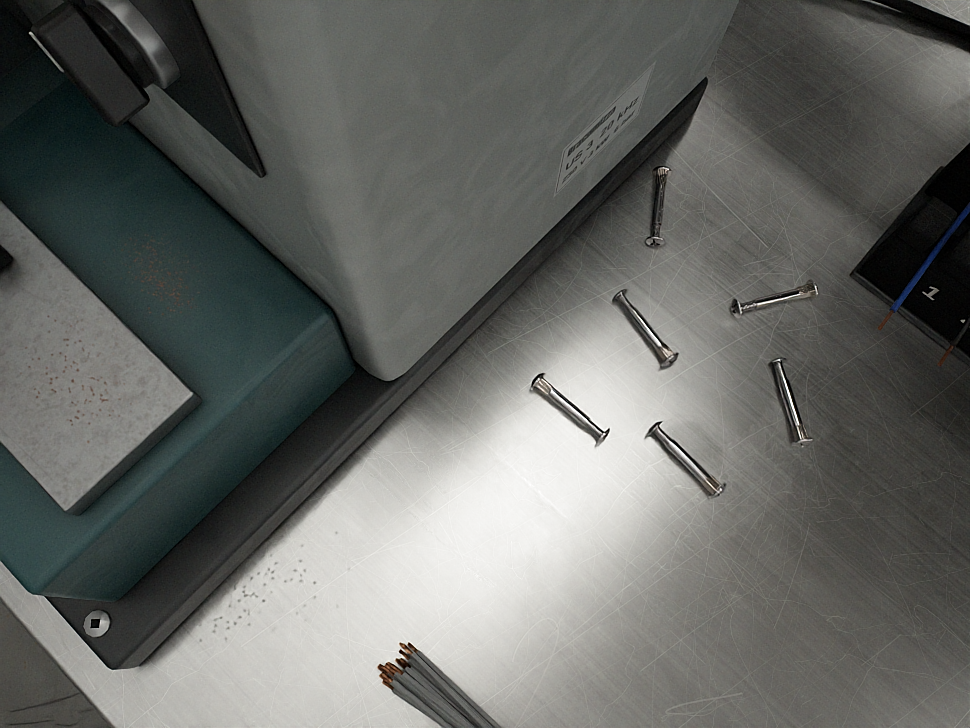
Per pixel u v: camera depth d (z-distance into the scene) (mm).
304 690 391
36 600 401
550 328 449
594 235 466
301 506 417
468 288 379
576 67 293
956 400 441
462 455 427
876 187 478
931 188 464
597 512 419
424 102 225
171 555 380
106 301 333
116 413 307
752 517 420
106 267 338
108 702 388
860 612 407
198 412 320
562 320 450
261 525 387
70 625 371
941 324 439
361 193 234
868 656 401
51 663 1215
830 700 395
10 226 329
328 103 192
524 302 453
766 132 488
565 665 397
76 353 314
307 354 341
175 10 185
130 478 312
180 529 368
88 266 338
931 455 431
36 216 344
